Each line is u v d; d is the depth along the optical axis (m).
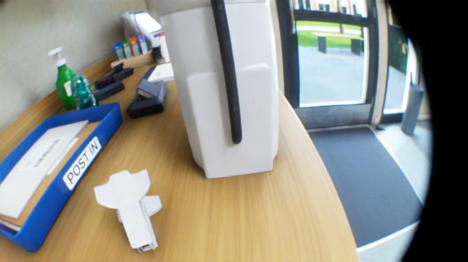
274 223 0.144
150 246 0.146
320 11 1.161
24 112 0.389
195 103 0.159
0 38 0.301
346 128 1.636
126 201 0.143
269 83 0.146
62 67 0.451
